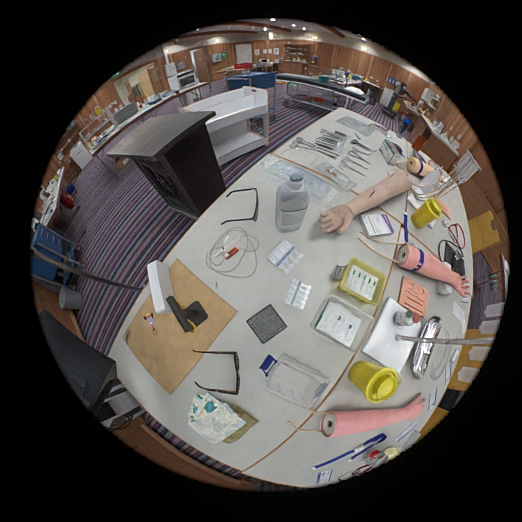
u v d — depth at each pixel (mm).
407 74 1681
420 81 1552
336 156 722
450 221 604
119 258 1297
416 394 309
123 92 3572
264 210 587
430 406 255
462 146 777
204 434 252
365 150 768
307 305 467
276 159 698
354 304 464
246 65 2449
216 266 510
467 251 531
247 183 638
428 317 428
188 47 1973
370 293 433
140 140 609
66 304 806
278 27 1651
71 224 1541
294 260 513
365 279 449
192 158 859
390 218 584
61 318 698
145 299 465
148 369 371
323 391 367
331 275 499
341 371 389
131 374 355
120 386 401
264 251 529
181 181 879
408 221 583
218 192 1328
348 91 1565
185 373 380
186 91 1670
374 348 390
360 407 331
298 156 709
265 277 498
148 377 362
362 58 2188
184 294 472
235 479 426
